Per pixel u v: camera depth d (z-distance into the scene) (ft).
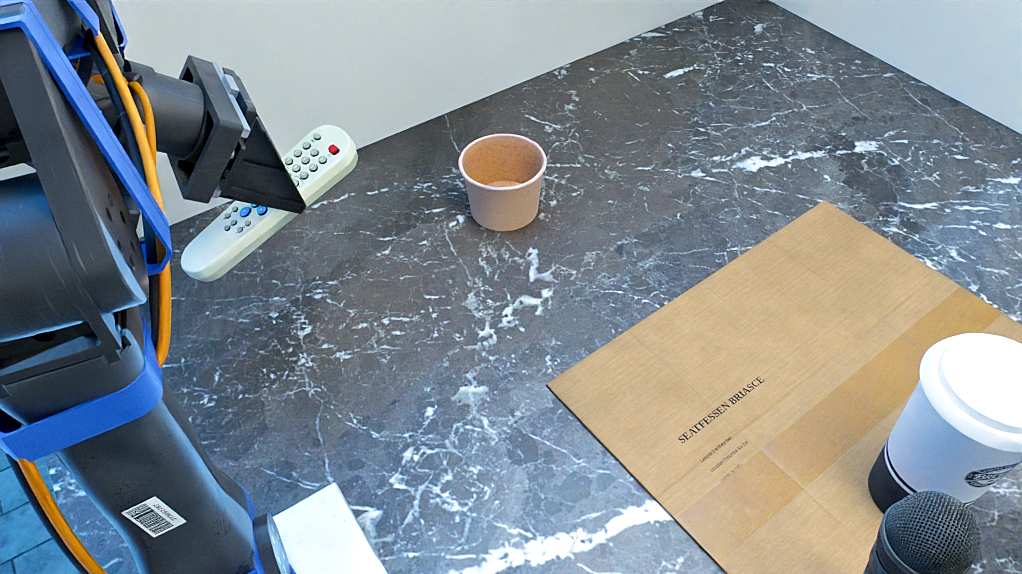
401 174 3.087
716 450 2.195
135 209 1.761
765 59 3.578
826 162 3.063
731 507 2.077
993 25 3.054
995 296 2.569
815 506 2.072
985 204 2.874
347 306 2.621
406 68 3.088
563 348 2.474
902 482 1.918
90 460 1.152
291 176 2.136
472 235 2.838
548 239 2.812
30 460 1.072
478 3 3.089
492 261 2.745
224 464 2.224
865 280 2.616
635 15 3.652
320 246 2.822
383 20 2.889
